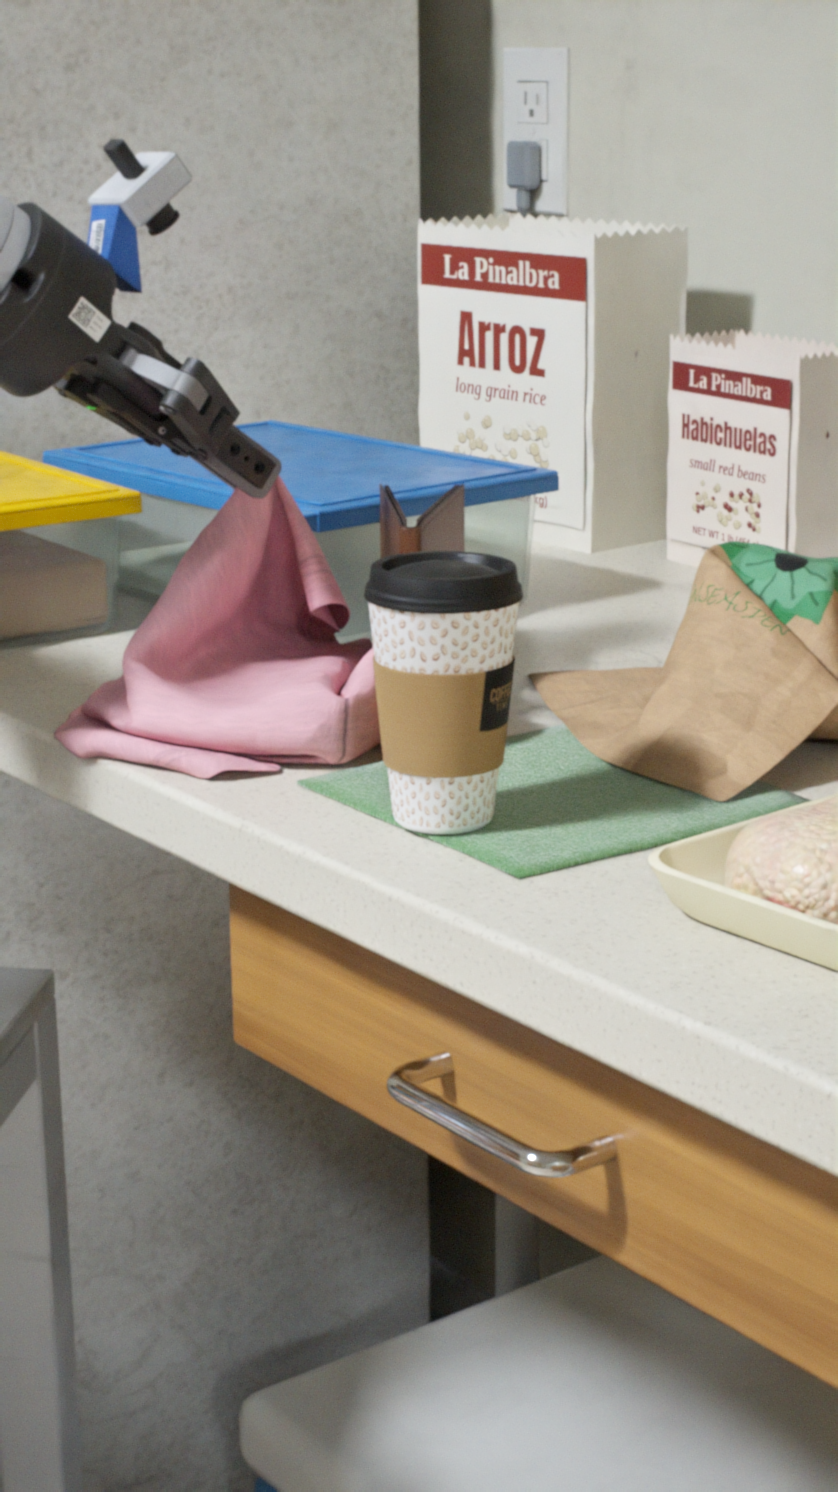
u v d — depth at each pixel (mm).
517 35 1735
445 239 1595
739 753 1054
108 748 1109
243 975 1108
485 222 1647
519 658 1289
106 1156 1744
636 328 1533
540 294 1532
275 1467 1525
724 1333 1622
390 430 1753
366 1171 1898
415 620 963
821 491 1427
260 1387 1882
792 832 888
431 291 1612
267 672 1165
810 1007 826
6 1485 1423
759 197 1573
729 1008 826
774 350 1485
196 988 1759
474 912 918
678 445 1494
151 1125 1762
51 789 1163
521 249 1541
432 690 971
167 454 1447
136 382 1080
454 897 934
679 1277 892
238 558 1162
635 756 1079
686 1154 876
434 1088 999
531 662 1281
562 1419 1523
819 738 1112
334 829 1016
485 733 983
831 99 1509
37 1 1516
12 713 1195
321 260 1685
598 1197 923
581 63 1686
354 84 1669
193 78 1593
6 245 1046
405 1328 1962
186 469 1396
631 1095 895
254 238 1649
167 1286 1804
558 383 1535
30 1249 1376
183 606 1150
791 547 1425
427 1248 1957
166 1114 1768
